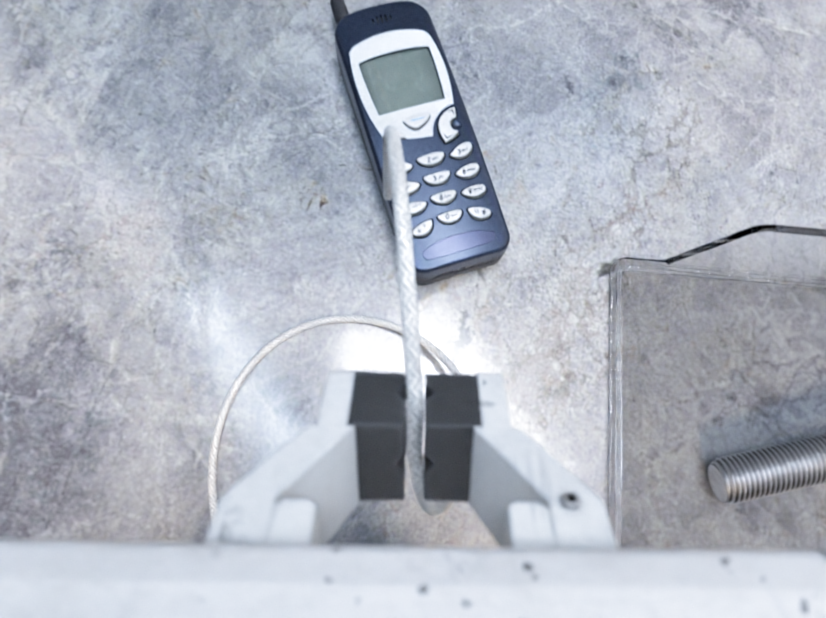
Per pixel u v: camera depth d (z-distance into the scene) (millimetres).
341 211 284
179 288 272
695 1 321
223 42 302
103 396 260
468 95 301
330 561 74
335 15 293
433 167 262
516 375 270
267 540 85
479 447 107
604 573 73
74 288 270
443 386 116
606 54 311
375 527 253
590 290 281
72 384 261
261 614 68
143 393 261
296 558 74
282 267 277
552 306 278
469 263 261
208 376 264
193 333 268
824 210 296
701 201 294
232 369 265
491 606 69
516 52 308
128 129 289
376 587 71
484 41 309
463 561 74
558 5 316
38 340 264
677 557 75
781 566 74
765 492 244
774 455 247
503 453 101
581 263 284
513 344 273
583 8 316
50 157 284
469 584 71
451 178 261
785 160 301
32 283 270
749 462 247
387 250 281
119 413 259
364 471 112
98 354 264
